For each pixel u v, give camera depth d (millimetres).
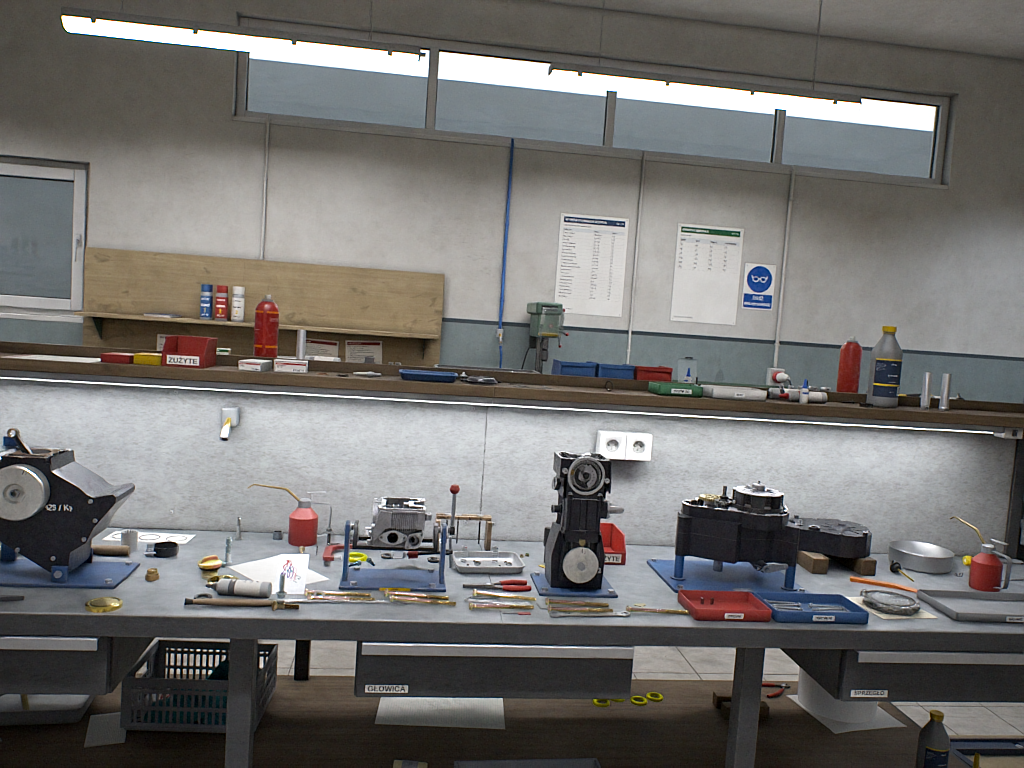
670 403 2250
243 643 1731
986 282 5322
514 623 1749
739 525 2060
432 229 4849
